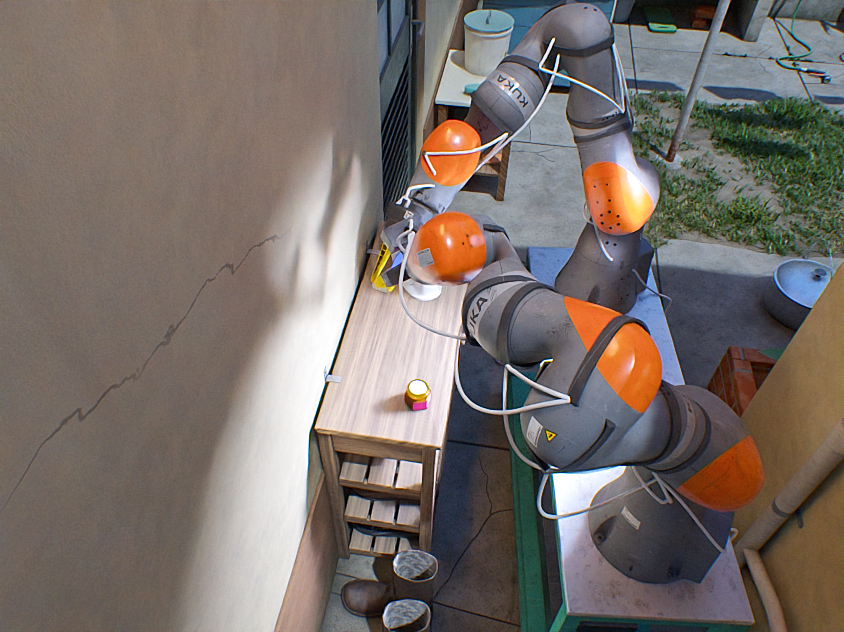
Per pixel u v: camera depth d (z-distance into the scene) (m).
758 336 2.907
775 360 2.478
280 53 1.089
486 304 0.994
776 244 3.318
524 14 3.977
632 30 4.984
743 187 3.652
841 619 1.457
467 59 3.306
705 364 2.794
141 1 0.679
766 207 3.509
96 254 0.657
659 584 1.386
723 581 1.393
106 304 0.685
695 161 3.817
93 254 0.652
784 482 1.789
